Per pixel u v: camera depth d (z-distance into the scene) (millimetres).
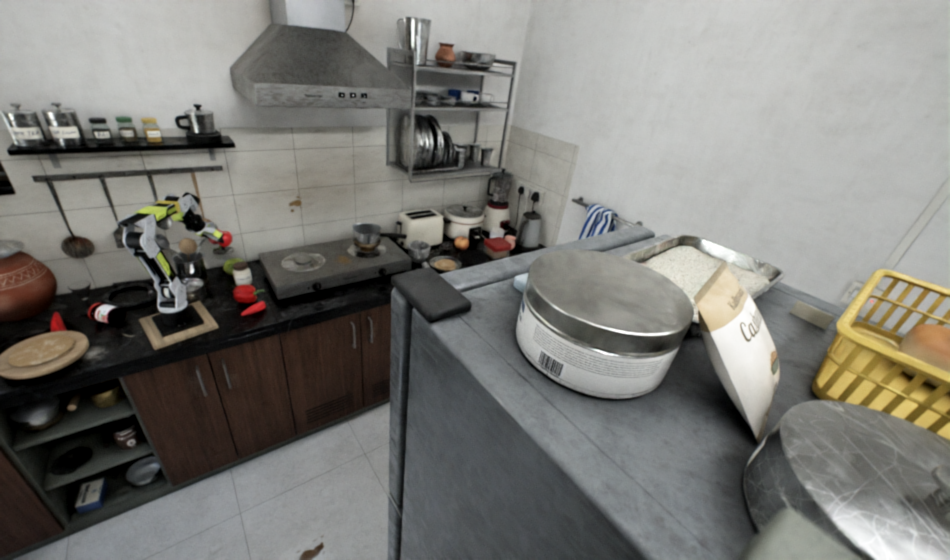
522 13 2277
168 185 1704
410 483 659
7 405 1249
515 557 423
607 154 2090
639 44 1830
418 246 2269
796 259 1531
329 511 1835
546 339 394
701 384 427
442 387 476
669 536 284
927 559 221
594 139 2133
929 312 505
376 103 1584
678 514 299
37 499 1462
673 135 1798
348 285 1957
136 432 1642
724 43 1564
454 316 488
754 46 1490
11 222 1481
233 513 1785
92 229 1628
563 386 403
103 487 1714
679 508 303
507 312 508
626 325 357
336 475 1987
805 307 564
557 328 379
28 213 1496
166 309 1498
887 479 264
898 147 1253
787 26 1402
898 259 1301
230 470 1954
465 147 2365
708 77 1635
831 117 1363
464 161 2283
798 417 307
